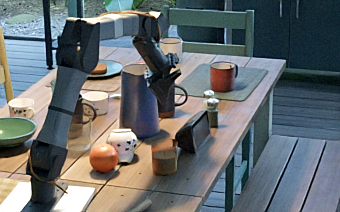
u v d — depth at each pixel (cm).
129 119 262.9
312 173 304.0
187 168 242.8
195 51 374.9
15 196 225.3
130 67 267.2
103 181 236.6
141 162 247.6
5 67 353.6
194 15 371.5
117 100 295.8
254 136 335.9
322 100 501.0
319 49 504.9
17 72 566.3
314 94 510.9
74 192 226.6
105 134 267.9
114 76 318.4
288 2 502.2
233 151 256.1
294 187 294.1
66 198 223.5
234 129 268.4
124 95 262.3
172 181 235.3
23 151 257.3
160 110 278.2
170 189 230.7
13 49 615.4
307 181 298.1
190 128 248.7
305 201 289.2
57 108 217.8
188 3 537.8
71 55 219.1
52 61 570.2
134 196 227.5
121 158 246.6
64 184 229.0
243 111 282.5
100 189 232.5
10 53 606.5
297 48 509.3
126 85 260.8
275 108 491.4
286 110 487.9
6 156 253.9
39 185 217.0
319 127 462.7
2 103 512.5
